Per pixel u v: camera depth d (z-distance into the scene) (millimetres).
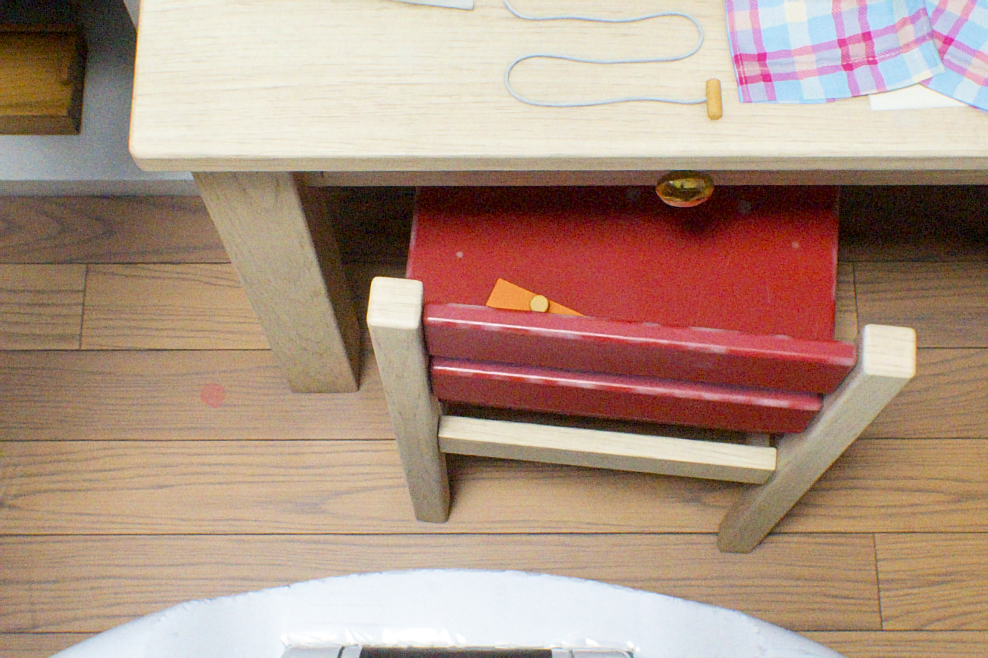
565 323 801
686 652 933
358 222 1386
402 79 830
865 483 1307
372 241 1380
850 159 821
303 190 943
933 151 816
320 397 1333
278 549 1290
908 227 1384
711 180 884
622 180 945
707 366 822
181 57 835
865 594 1277
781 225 1061
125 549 1290
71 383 1337
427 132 820
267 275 1048
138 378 1338
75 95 1358
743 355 798
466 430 1030
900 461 1314
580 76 831
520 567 1285
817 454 947
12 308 1360
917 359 1343
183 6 845
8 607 1274
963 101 821
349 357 1246
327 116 823
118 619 1271
